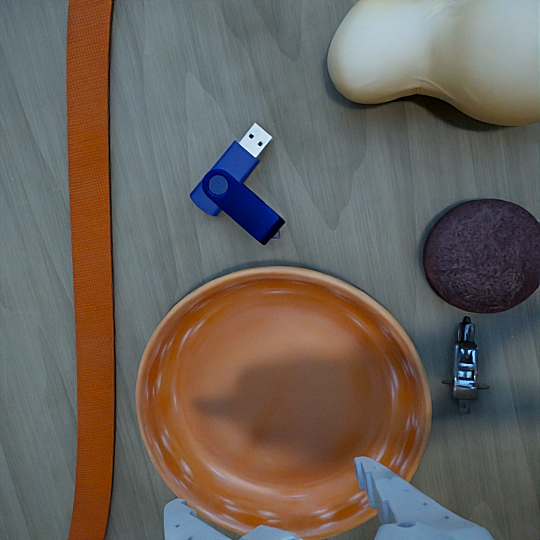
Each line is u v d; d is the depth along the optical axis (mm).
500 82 201
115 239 298
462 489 304
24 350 317
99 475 322
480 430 296
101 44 273
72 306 308
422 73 225
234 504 302
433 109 267
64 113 287
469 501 305
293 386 291
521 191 270
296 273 260
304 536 289
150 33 274
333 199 281
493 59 197
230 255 292
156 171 288
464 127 267
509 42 192
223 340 293
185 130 282
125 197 292
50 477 332
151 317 304
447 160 271
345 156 276
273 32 268
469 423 296
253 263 292
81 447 320
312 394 291
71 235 295
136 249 297
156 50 276
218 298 282
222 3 268
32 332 314
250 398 296
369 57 220
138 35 275
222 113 278
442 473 303
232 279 265
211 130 281
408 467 275
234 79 274
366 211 280
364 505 285
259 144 271
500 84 202
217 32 271
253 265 292
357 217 281
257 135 270
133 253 298
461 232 255
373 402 291
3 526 343
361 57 221
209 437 305
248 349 291
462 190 273
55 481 332
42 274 306
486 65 200
